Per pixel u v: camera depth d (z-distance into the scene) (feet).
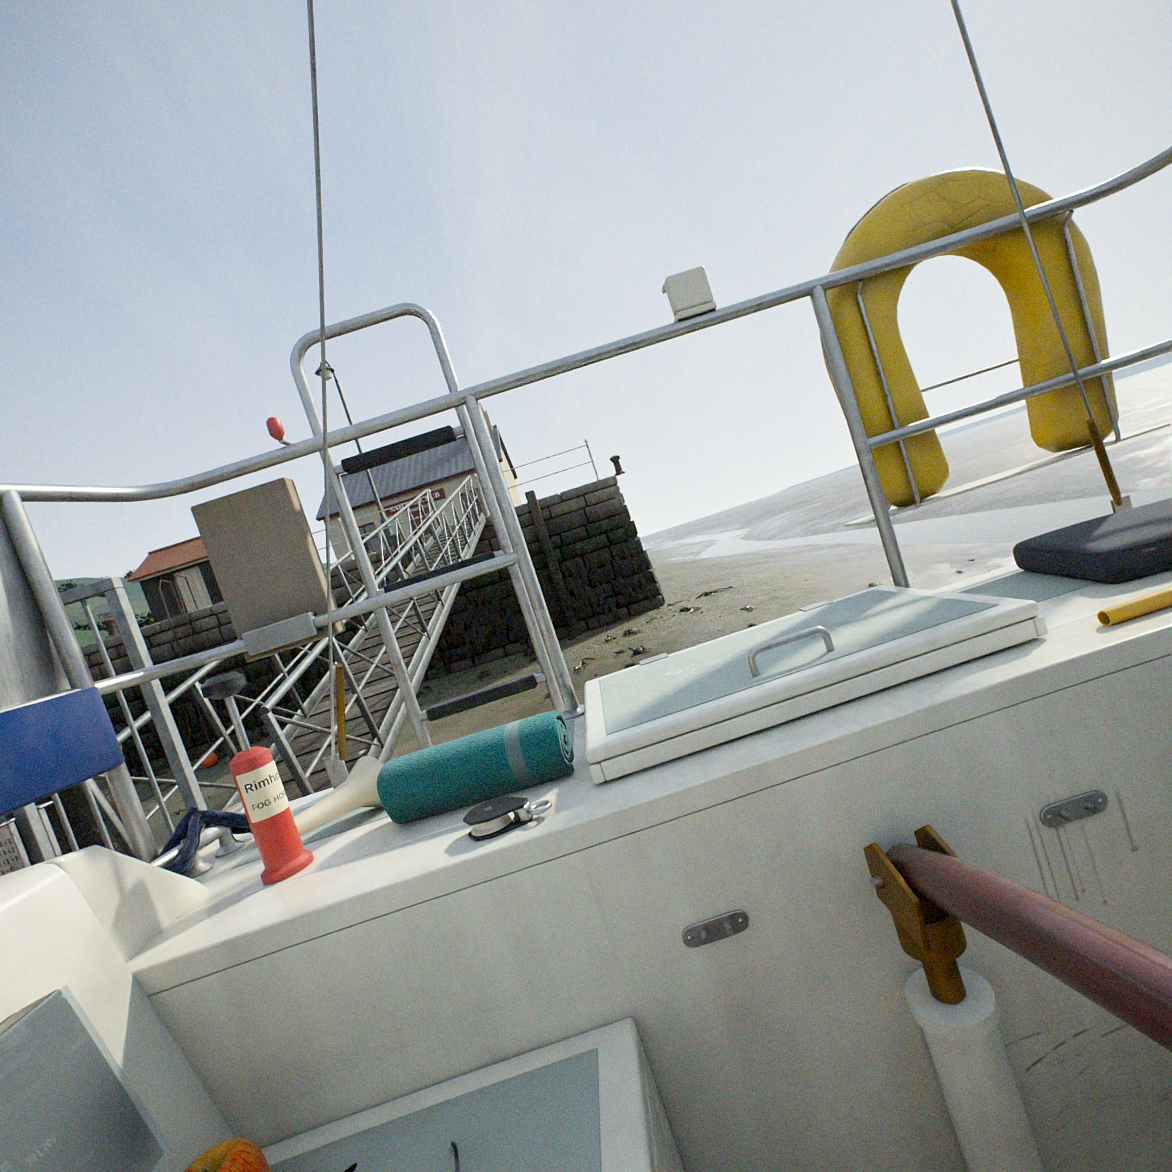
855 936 2.184
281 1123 2.142
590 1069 1.988
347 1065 2.140
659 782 2.239
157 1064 2.034
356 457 3.709
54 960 1.922
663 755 2.373
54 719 2.284
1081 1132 2.253
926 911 1.991
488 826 2.249
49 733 2.258
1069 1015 2.228
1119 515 3.298
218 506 3.515
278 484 3.521
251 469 3.443
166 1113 1.993
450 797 2.578
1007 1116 1.963
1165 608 2.333
